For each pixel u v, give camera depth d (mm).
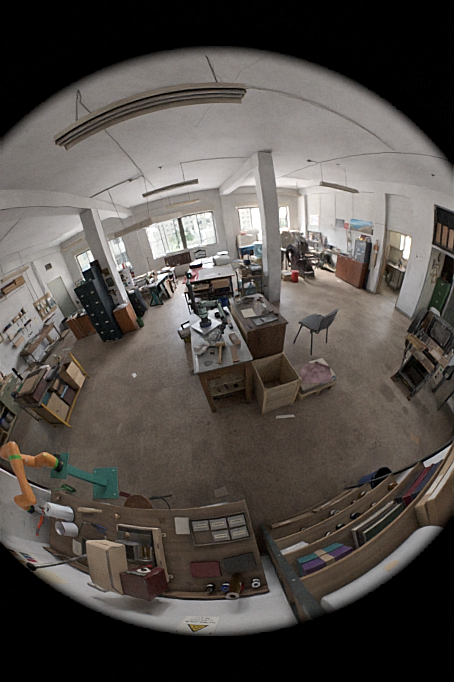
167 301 5482
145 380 2858
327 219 4901
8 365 2595
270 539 541
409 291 2580
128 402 2513
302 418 1887
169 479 1542
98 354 3761
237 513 699
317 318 2681
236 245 7128
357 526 271
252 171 2666
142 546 462
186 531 620
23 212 882
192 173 3082
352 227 3890
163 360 3206
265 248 3523
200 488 1439
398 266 3582
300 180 3979
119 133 774
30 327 3738
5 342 2580
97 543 285
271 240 3292
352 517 433
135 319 4285
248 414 2099
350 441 1454
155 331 4101
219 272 4094
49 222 2303
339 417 1743
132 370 3113
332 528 447
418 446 906
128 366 3225
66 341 4812
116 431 2096
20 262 3012
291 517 955
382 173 1342
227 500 1300
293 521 825
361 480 1005
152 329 4206
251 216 6400
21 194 645
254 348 2040
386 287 4304
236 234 6806
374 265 3557
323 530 461
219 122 1001
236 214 6228
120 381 2918
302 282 5139
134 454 1809
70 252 5589
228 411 2185
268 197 2679
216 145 1705
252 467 1555
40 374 1768
